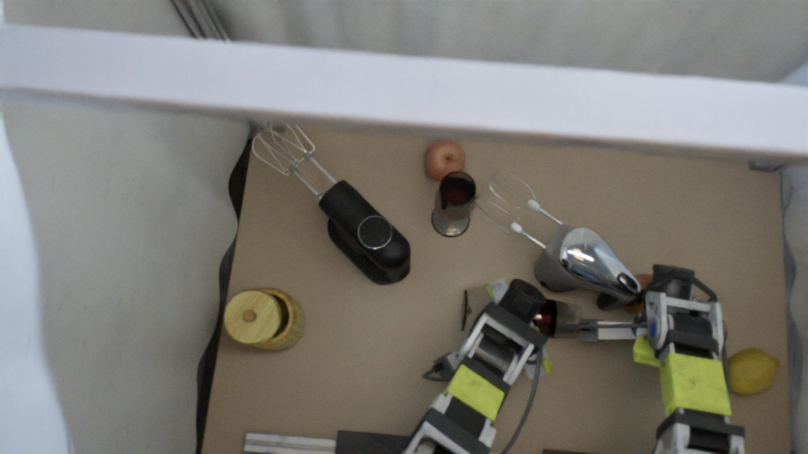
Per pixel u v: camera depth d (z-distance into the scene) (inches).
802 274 47.07
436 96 12.90
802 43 35.45
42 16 23.47
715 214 49.19
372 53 40.63
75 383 29.16
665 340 34.18
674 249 48.51
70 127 26.44
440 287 47.79
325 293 47.69
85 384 30.08
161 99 12.88
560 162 50.25
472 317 47.24
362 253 46.62
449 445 29.98
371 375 46.22
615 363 46.43
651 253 48.44
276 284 47.87
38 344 26.19
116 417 33.13
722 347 35.57
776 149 12.61
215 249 46.34
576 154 50.42
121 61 13.09
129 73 13.02
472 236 48.77
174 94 12.91
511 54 40.54
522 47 39.25
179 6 34.46
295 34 39.93
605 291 40.39
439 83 12.97
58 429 27.47
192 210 40.15
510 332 36.70
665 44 36.54
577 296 47.63
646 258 48.34
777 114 12.79
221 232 45.93
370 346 46.72
